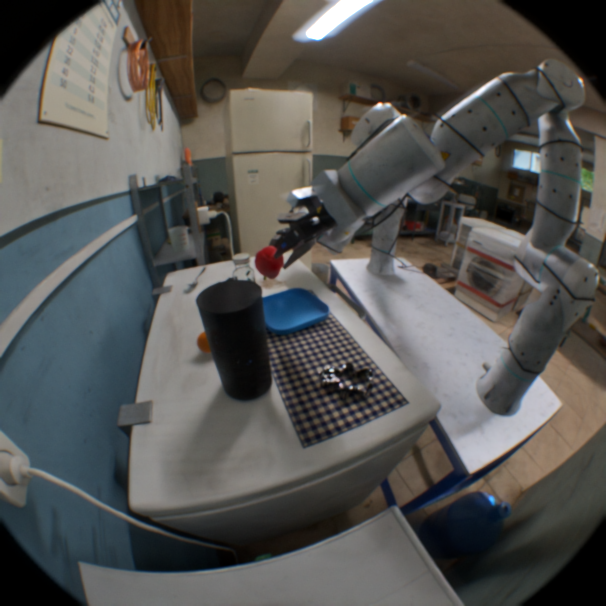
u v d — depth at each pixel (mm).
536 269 343
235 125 1262
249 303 402
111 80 384
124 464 376
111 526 221
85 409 316
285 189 1634
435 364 618
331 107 3135
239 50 2053
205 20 1148
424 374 590
